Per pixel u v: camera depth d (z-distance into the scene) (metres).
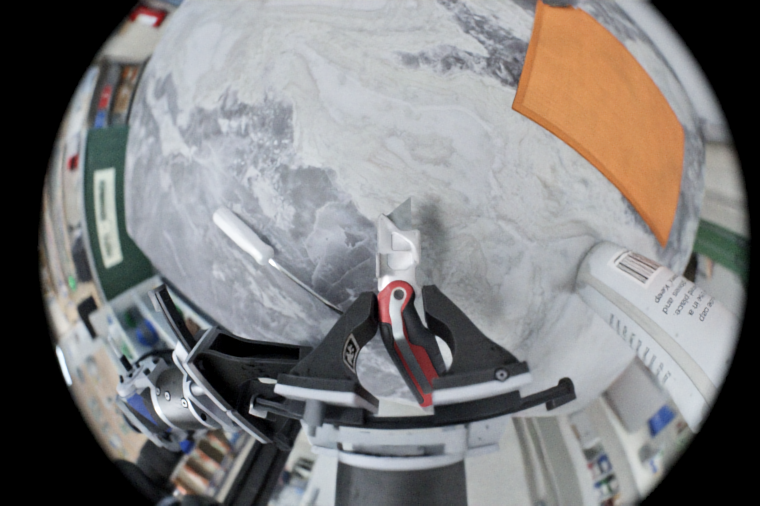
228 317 0.257
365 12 0.116
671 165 0.099
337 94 0.150
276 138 0.167
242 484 0.104
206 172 0.185
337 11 0.116
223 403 0.074
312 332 0.237
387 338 0.125
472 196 0.168
